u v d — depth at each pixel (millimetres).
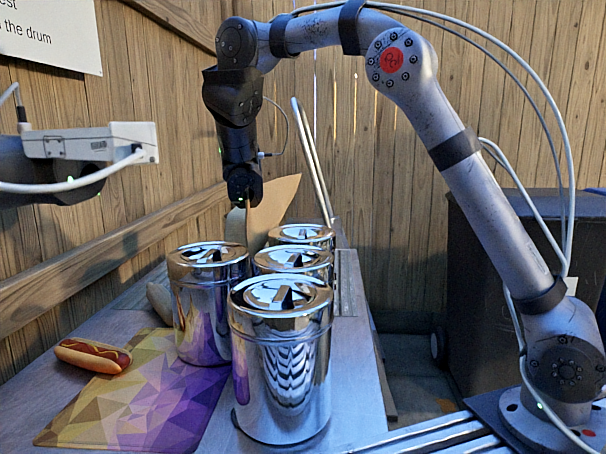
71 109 827
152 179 1195
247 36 502
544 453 402
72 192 386
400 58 407
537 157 2011
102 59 933
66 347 627
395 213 2138
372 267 2222
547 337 379
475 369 1578
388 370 1963
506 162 424
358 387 563
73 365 622
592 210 1386
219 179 1891
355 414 510
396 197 2117
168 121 1305
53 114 774
